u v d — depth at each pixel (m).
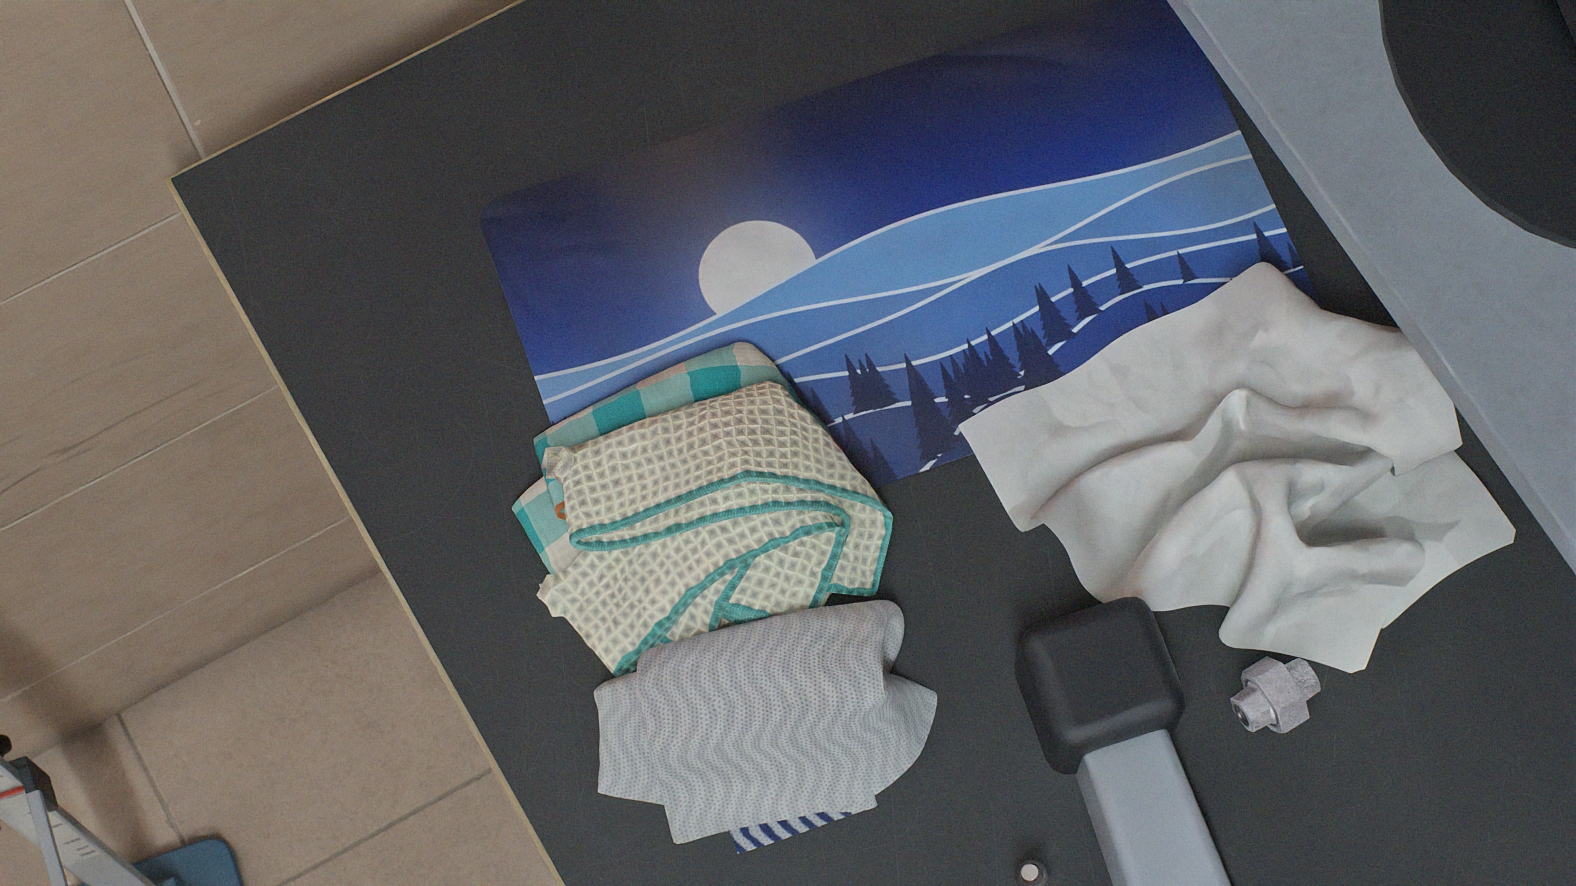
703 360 1.491
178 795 2.357
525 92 1.574
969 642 1.462
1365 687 1.452
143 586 2.176
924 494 1.490
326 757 2.367
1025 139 1.558
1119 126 1.560
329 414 1.509
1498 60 1.281
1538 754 1.439
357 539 2.327
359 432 1.506
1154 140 1.557
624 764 1.435
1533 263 1.260
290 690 2.387
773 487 1.429
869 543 1.459
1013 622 1.466
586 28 1.587
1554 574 1.472
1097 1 1.590
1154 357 1.505
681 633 1.442
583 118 1.568
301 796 2.356
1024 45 1.578
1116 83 1.569
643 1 1.593
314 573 2.343
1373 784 1.434
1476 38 1.285
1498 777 1.435
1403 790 1.433
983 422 1.494
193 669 2.388
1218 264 1.531
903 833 1.428
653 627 1.439
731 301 1.526
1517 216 1.260
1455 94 1.278
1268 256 1.532
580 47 1.583
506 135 1.565
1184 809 1.375
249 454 2.067
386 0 1.621
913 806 1.433
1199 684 1.453
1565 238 1.257
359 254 1.541
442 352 1.521
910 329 1.520
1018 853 1.424
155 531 2.098
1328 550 1.396
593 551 1.456
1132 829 1.372
